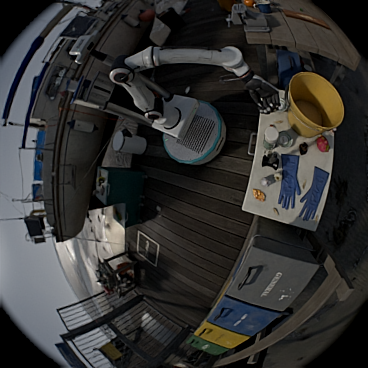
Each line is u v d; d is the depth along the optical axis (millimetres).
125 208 1673
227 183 1253
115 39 1156
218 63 340
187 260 1520
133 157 2010
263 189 630
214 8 1035
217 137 1030
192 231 1471
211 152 1091
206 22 1190
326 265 283
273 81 728
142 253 1989
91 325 960
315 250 419
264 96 421
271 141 457
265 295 426
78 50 246
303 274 339
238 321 478
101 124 1858
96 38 260
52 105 1155
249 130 1115
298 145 513
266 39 279
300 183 517
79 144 1573
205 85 1326
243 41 978
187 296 1530
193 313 1476
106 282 1678
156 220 1769
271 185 606
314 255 415
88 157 1852
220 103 1249
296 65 485
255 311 436
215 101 1285
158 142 1717
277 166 539
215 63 344
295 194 533
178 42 1512
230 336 484
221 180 1285
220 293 1226
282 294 377
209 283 1350
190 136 1162
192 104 775
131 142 1595
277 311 373
